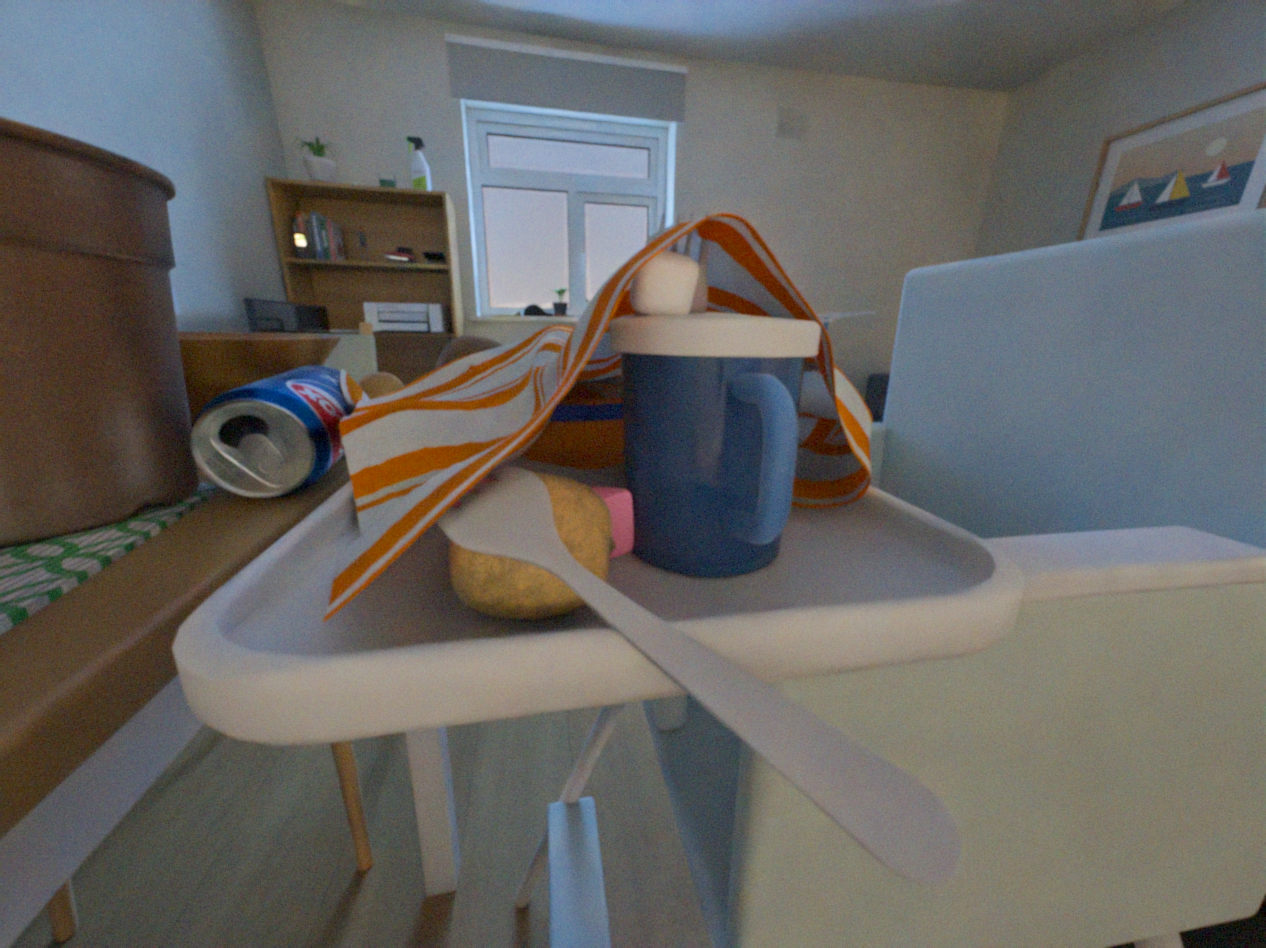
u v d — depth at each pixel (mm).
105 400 228
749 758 196
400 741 1059
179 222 1855
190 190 1925
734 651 129
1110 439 333
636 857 837
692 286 174
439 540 209
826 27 2638
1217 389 284
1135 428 320
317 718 111
